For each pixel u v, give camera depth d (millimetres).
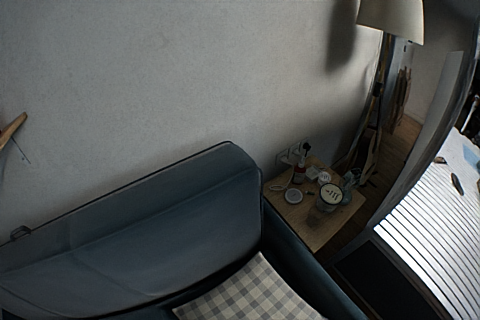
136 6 294
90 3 231
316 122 941
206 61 466
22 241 286
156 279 534
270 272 586
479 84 1572
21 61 190
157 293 601
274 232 702
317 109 877
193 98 512
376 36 823
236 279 574
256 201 571
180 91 479
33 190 344
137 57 368
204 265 638
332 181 891
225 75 521
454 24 696
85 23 252
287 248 636
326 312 499
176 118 519
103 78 348
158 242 430
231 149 548
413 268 323
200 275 680
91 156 429
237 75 541
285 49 569
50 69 254
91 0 228
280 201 848
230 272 693
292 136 887
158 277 533
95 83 343
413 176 313
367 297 580
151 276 509
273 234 723
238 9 414
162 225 408
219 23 417
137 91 415
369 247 796
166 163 589
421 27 327
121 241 369
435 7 846
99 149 434
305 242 674
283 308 453
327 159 1353
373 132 1038
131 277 460
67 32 237
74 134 370
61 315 378
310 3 495
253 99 628
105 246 351
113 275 416
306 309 449
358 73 922
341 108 1024
